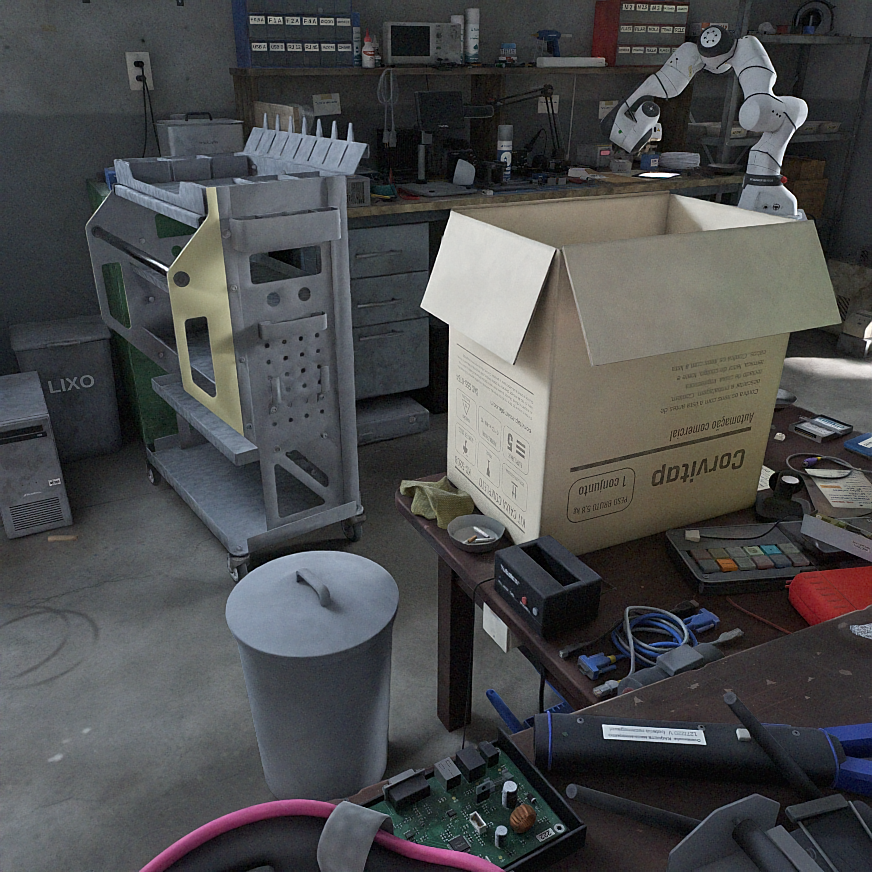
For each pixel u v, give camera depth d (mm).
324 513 2149
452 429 1452
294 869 352
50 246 2786
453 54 2983
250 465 2482
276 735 1400
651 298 1066
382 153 3023
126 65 2681
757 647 686
